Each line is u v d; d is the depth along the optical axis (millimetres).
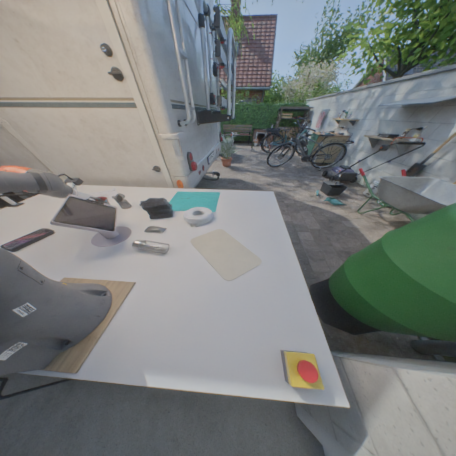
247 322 452
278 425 666
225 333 429
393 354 866
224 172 3518
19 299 290
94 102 882
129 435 643
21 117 980
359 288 654
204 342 412
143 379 354
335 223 1903
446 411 232
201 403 715
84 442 629
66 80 811
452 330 461
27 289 300
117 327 439
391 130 2459
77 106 905
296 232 1753
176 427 660
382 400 325
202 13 984
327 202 2353
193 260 641
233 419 678
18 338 311
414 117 2139
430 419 249
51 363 369
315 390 342
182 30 817
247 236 769
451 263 398
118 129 994
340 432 428
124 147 1092
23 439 633
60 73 790
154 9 714
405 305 512
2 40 710
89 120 964
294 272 596
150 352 394
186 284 551
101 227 601
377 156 2671
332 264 1383
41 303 325
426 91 2024
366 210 2165
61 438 636
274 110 6056
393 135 2273
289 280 567
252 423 670
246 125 6393
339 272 818
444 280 412
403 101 2165
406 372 287
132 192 1184
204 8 1045
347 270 736
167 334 426
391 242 558
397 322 567
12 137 1095
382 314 598
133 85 805
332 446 459
